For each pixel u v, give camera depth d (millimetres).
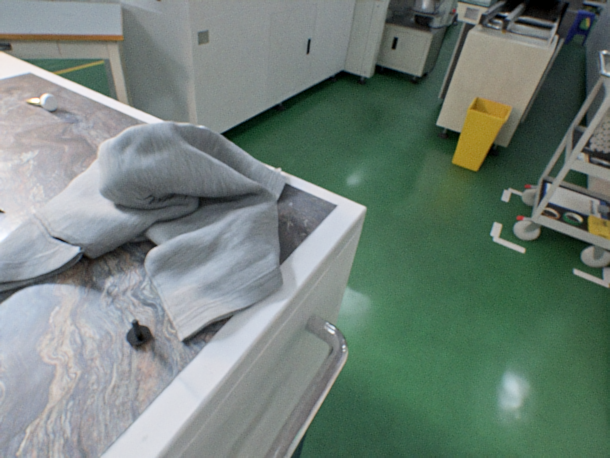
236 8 2131
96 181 435
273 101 2851
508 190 2500
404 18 3967
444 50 5104
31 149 508
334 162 2543
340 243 441
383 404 1318
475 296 1750
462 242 2040
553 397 1404
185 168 388
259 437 485
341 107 3263
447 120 2886
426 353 1492
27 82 666
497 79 2581
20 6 1789
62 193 420
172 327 325
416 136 2980
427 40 3634
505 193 2468
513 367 1484
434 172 2580
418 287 1756
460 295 1745
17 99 613
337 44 3380
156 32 2039
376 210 2179
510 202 2392
